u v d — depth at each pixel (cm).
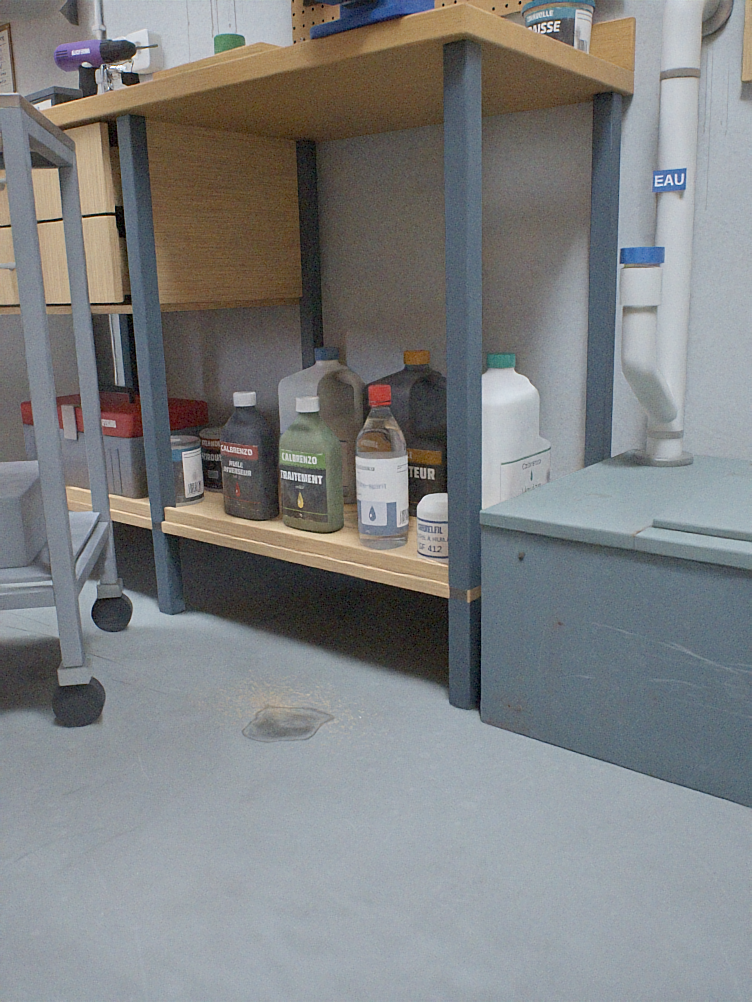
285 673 138.3
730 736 99.4
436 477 152.7
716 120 133.1
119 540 213.5
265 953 80.1
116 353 235.9
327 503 147.0
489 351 165.8
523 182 154.6
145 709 127.6
